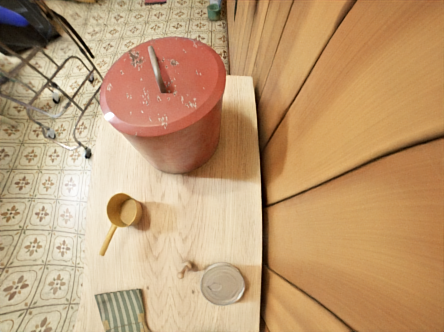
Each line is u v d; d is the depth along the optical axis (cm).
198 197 42.7
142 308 35.5
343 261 15.0
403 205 9.9
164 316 35.7
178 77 26.1
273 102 38.8
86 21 171.5
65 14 173.1
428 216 9.0
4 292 107.2
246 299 37.0
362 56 12.8
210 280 35.1
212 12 158.2
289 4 25.6
